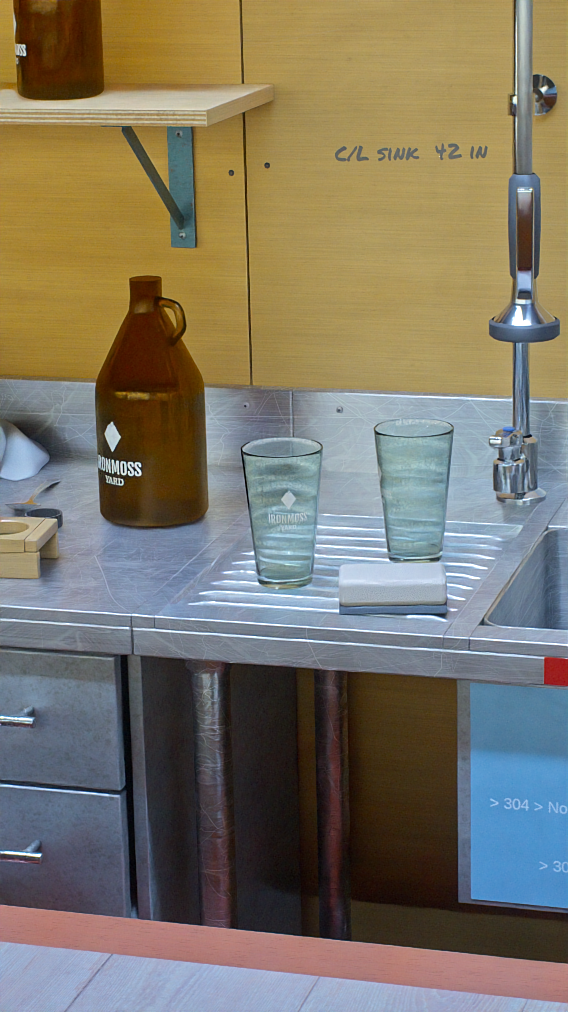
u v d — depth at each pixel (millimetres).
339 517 2936
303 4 3010
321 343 3115
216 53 3057
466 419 3062
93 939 1429
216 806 2680
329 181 3058
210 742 2661
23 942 1427
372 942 3310
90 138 3131
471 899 2583
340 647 2535
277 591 2686
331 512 2946
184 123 2815
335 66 3019
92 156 3136
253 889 3076
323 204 3068
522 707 2512
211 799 2678
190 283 3143
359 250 3070
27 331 3223
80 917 1458
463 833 2567
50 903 2716
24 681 2655
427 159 3017
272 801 3136
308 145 3054
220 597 2670
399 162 3027
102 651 2612
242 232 3107
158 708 2698
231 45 3049
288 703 3182
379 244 3061
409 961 1392
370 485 3058
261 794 3088
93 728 2646
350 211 3060
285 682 3164
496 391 3067
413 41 2984
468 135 2995
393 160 3029
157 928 1441
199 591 2693
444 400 3063
